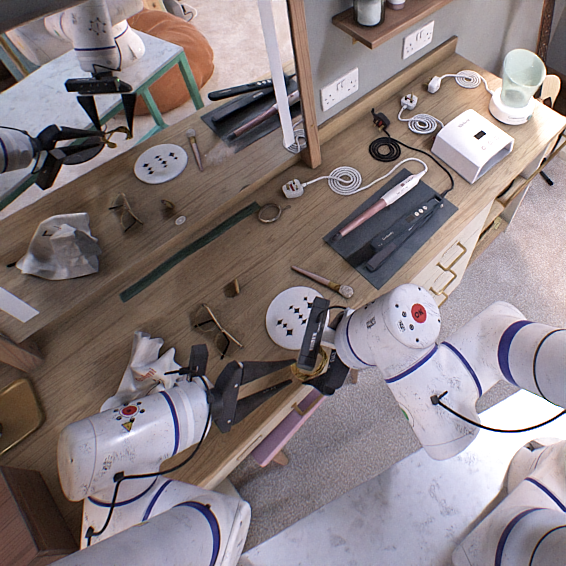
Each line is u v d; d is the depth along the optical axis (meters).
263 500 1.473
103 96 0.755
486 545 0.666
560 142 2.326
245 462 1.535
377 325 0.686
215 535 0.611
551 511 0.623
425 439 0.675
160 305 1.089
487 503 0.901
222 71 0.907
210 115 0.950
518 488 0.745
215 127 0.980
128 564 0.424
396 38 1.415
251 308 1.091
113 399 0.928
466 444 0.661
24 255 0.820
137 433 0.659
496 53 2.089
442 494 0.908
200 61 0.855
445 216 1.266
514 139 1.458
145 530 0.495
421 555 0.849
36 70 0.658
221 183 1.102
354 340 0.735
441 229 1.243
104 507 0.649
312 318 0.816
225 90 0.941
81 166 0.800
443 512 0.890
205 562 0.571
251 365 0.818
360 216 1.215
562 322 1.865
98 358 1.011
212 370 1.002
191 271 1.145
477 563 0.653
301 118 1.185
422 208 1.224
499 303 0.782
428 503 0.898
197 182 1.038
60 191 0.798
